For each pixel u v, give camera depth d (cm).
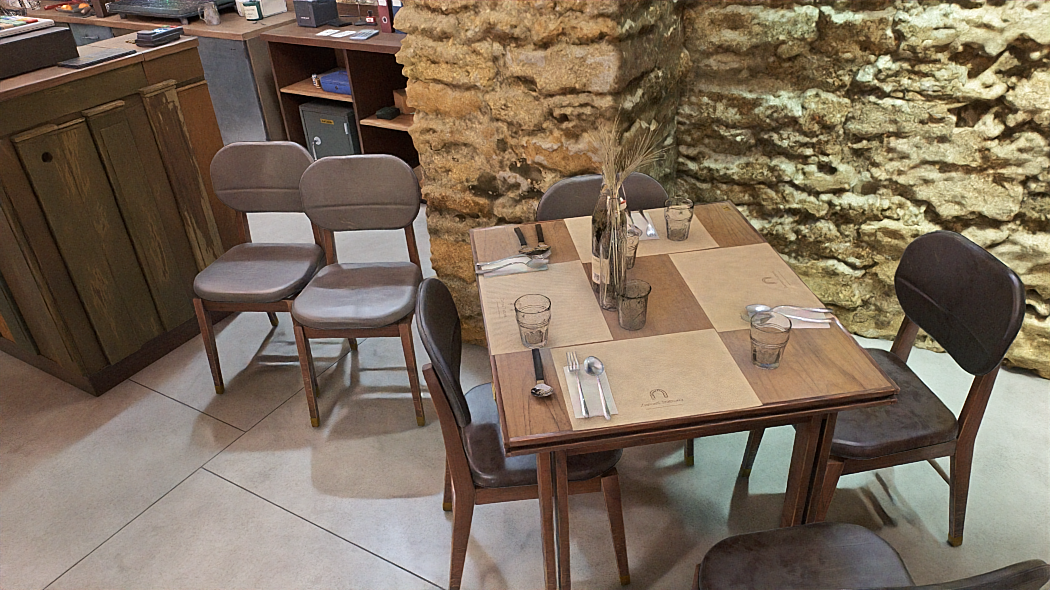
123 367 299.7
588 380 154.2
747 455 232.6
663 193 236.5
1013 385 268.7
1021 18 222.8
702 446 251.4
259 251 289.6
